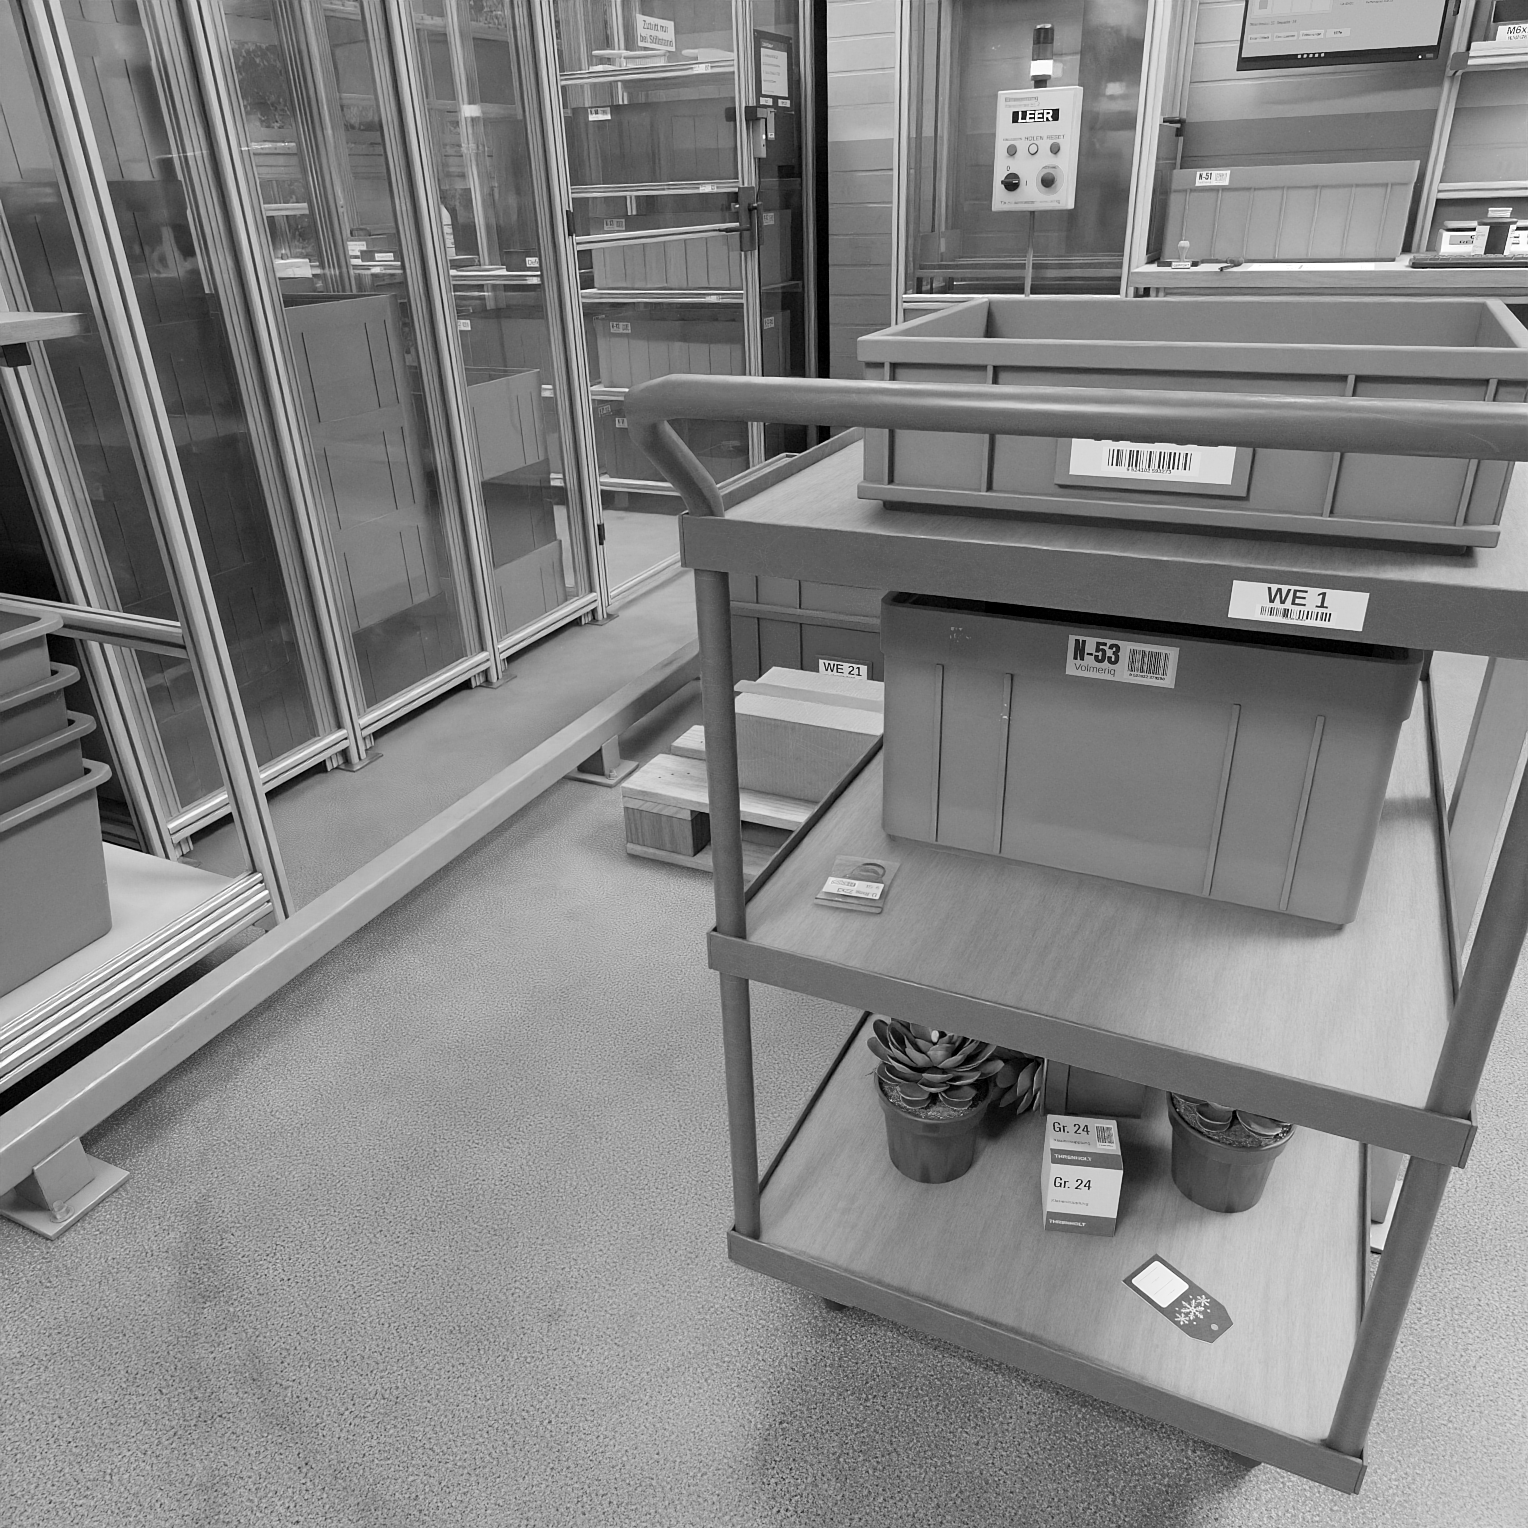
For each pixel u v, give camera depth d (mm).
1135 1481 1098
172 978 1869
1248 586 658
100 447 1986
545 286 2911
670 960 1867
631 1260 1345
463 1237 1383
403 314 6565
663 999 1777
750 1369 1216
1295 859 927
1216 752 922
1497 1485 1084
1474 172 3291
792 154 3980
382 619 2675
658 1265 1337
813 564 771
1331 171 3040
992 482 791
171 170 2022
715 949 962
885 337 776
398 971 1865
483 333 4472
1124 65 3541
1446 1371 1187
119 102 1919
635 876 2100
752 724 2012
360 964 1886
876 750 1277
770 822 1998
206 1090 1628
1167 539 748
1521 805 653
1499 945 687
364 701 2578
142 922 1746
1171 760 940
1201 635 1189
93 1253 1380
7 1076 1486
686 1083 1608
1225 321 936
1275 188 3112
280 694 2430
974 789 1031
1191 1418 953
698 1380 1206
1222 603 668
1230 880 962
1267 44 3204
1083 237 3789
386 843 2239
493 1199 1434
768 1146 1498
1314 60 3190
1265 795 919
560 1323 1273
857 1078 1317
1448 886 985
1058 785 994
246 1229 1405
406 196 2443
